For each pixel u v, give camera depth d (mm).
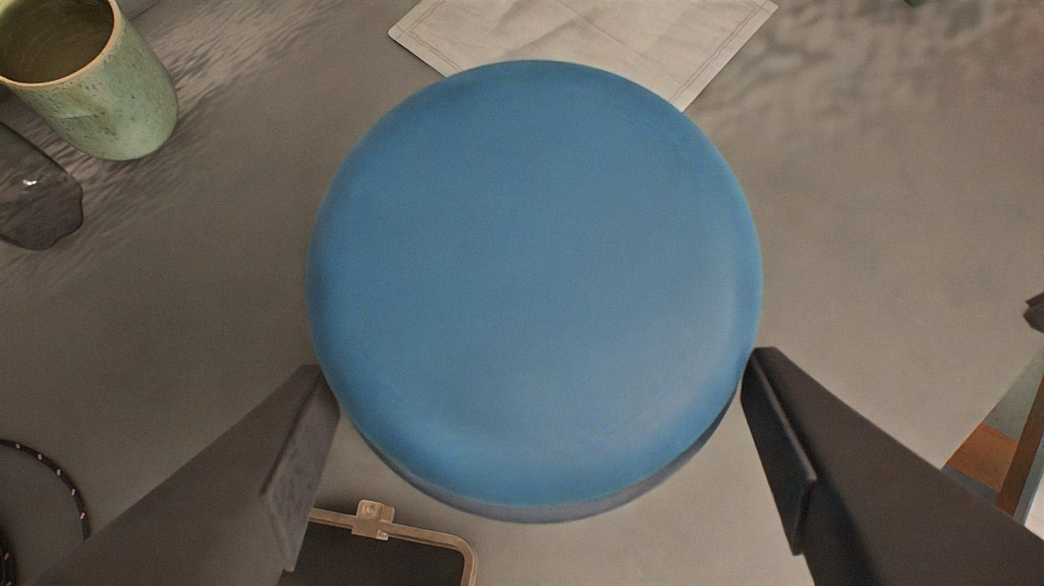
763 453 102
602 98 90
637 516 422
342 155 504
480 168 88
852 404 443
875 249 478
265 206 491
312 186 496
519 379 82
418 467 84
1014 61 528
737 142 506
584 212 86
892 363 452
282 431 98
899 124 510
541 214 86
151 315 465
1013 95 518
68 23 462
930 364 452
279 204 492
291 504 94
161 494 87
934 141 506
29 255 480
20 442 438
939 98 518
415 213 87
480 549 416
